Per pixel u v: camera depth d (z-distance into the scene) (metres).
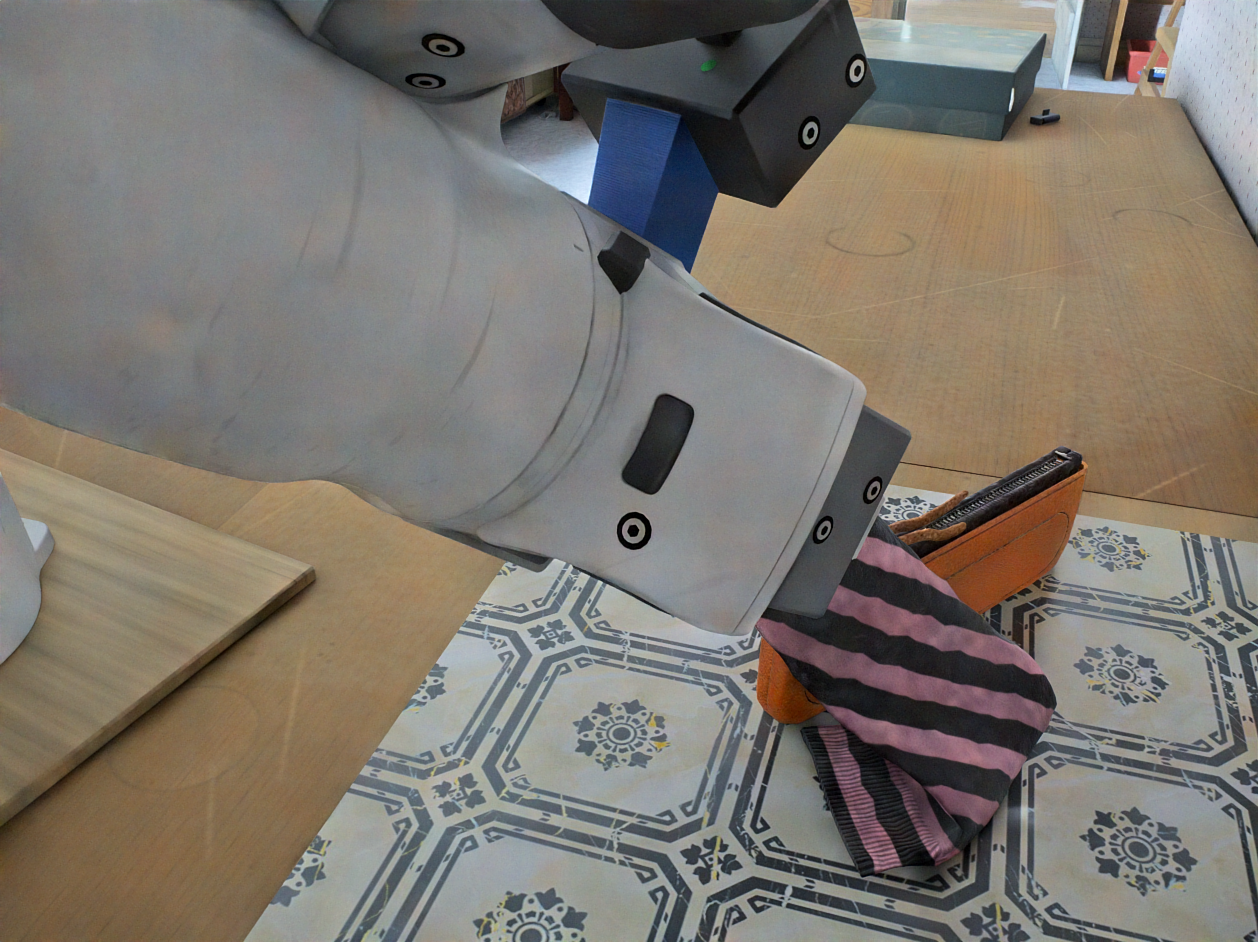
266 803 0.425
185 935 0.374
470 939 0.371
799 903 0.383
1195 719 0.460
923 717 0.411
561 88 4.200
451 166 0.212
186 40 0.169
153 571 0.540
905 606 0.412
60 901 0.385
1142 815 0.416
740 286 0.883
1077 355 0.774
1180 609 0.524
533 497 0.248
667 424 0.235
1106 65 4.978
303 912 0.379
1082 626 0.513
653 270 0.243
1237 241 0.984
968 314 0.836
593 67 0.287
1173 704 0.468
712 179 0.281
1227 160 1.177
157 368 0.177
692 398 0.235
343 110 0.191
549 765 0.439
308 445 0.205
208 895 0.388
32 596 0.511
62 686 0.468
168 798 0.427
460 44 0.205
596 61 0.288
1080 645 0.501
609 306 0.240
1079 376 0.745
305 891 0.387
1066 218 1.035
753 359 0.231
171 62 0.166
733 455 0.230
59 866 0.398
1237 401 0.715
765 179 0.266
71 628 0.502
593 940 0.370
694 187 0.278
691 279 0.266
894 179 1.140
